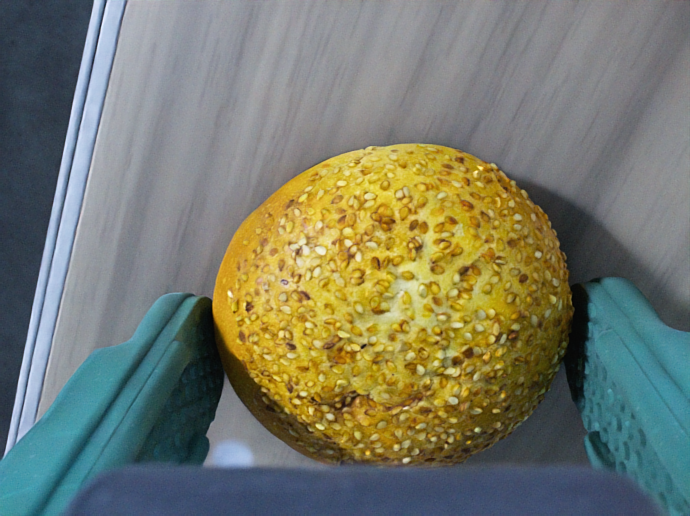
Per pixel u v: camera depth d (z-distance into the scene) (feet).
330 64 0.387
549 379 0.363
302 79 0.392
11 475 0.251
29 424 0.525
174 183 0.426
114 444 0.269
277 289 0.337
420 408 0.335
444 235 0.315
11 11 3.256
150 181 0.427
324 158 0.410
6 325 3.988
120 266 0.454
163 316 0.376
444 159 0.344
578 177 0.399
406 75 0.386
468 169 0.341
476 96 0.386
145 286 0.458
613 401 0.321
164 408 0.329
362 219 0.323
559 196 0.405
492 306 0.319
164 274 0.453
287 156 0.412
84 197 0.437
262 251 0.351
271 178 0.418
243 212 0.429
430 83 0.386
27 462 0.257
